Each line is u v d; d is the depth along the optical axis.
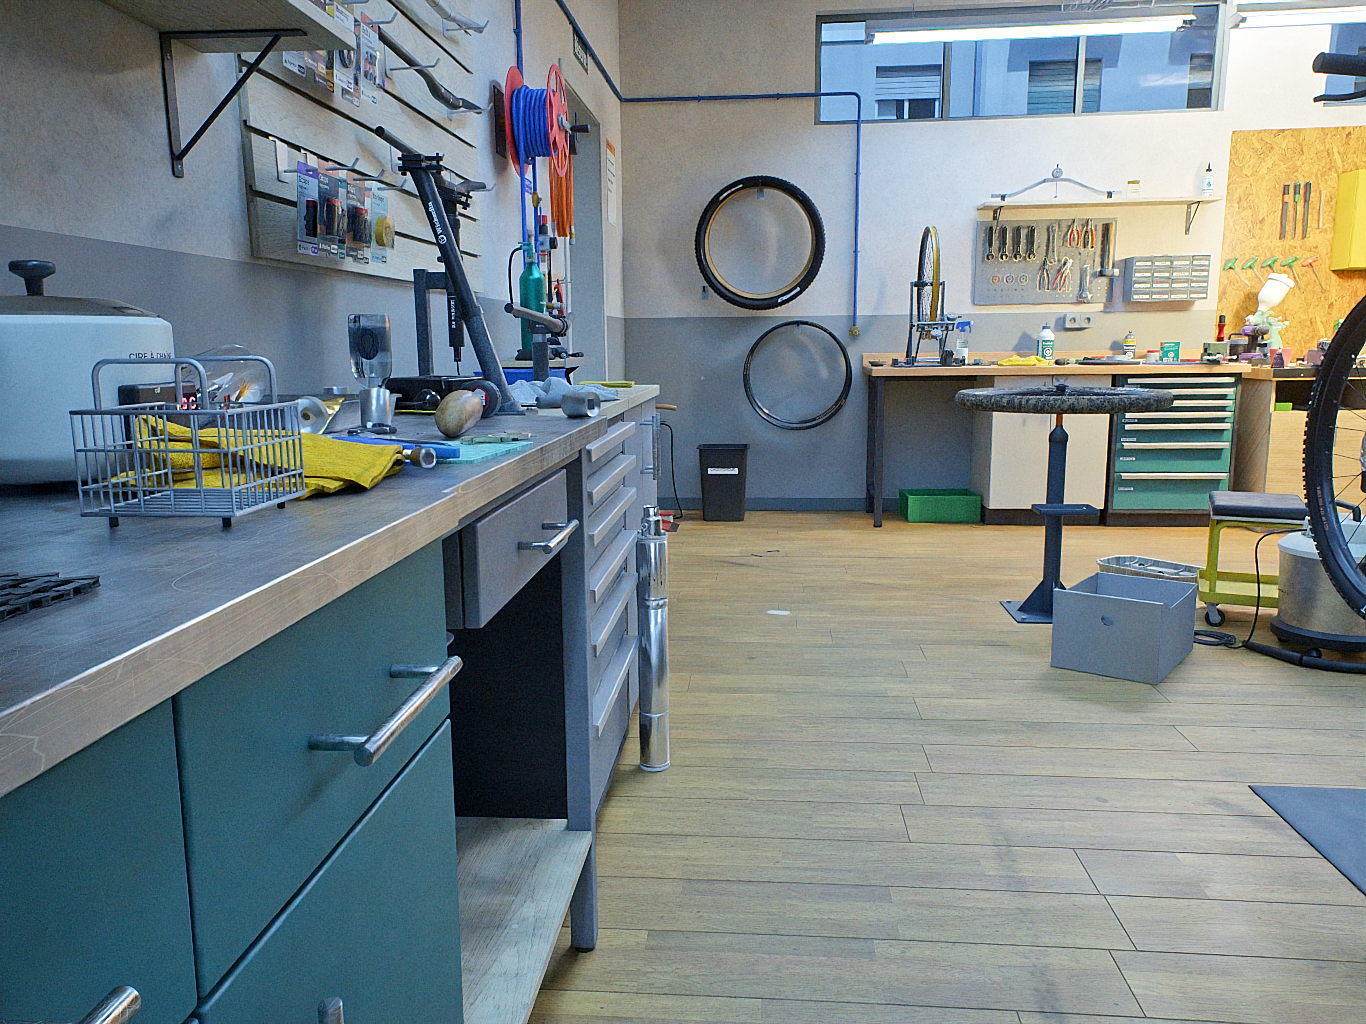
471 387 1.622
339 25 1.511
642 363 6.198
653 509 2.403
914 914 1.870
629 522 2.526
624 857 2.083
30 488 0.873
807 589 4.288
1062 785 2.400
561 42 4.298
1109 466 5.561
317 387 1.992
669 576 4.548
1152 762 2.527
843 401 6.078
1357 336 2.235
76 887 0.398
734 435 6.224
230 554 0.592
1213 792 2.361
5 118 1.191
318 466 0.832
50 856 0.383
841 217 5.965
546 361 2.679
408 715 0.630
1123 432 5.508
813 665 3.290
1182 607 3.221
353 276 2.162
